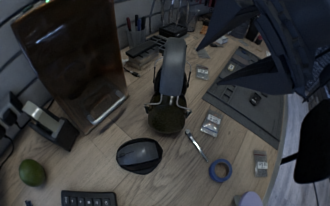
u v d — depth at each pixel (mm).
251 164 296
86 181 249
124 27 458
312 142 350
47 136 240
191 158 303
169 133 306
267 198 240
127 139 318
